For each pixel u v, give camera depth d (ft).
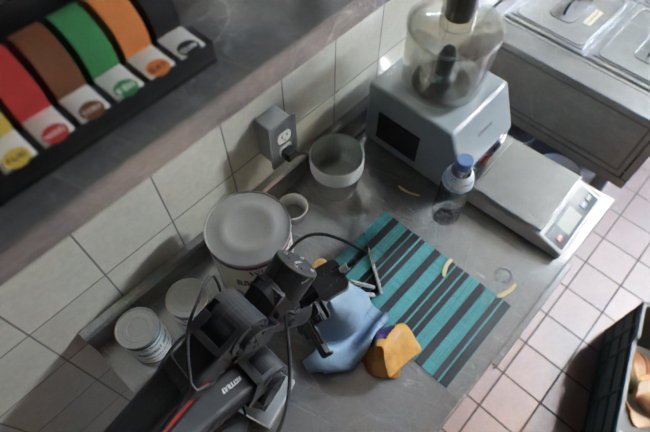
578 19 4.960
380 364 3.090
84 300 2.976
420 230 3.705
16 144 1.170
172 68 1.306
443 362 3.206
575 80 4.590
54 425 3.567
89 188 1.199
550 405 5.906
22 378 2.977
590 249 6.953
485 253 3.610
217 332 2.009
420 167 3.850
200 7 1.536
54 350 3.048
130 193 2.722
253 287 2.177
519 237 3.677
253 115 3.136
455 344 3.265
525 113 5.223
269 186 3.674
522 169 3.766
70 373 3.326
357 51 3.615
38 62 1.166
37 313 2.737
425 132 3.541
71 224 1.219
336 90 3.724
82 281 2.860
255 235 3.025
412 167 3.937
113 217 2.734
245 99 1.434
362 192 3.874
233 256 2.953
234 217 3.089
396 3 3.622
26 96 1.166
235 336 1.966
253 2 1.549
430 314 3.368
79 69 1.305
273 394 2.814
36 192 1.191
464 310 3.383
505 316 3.371
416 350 3.216
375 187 3.898
